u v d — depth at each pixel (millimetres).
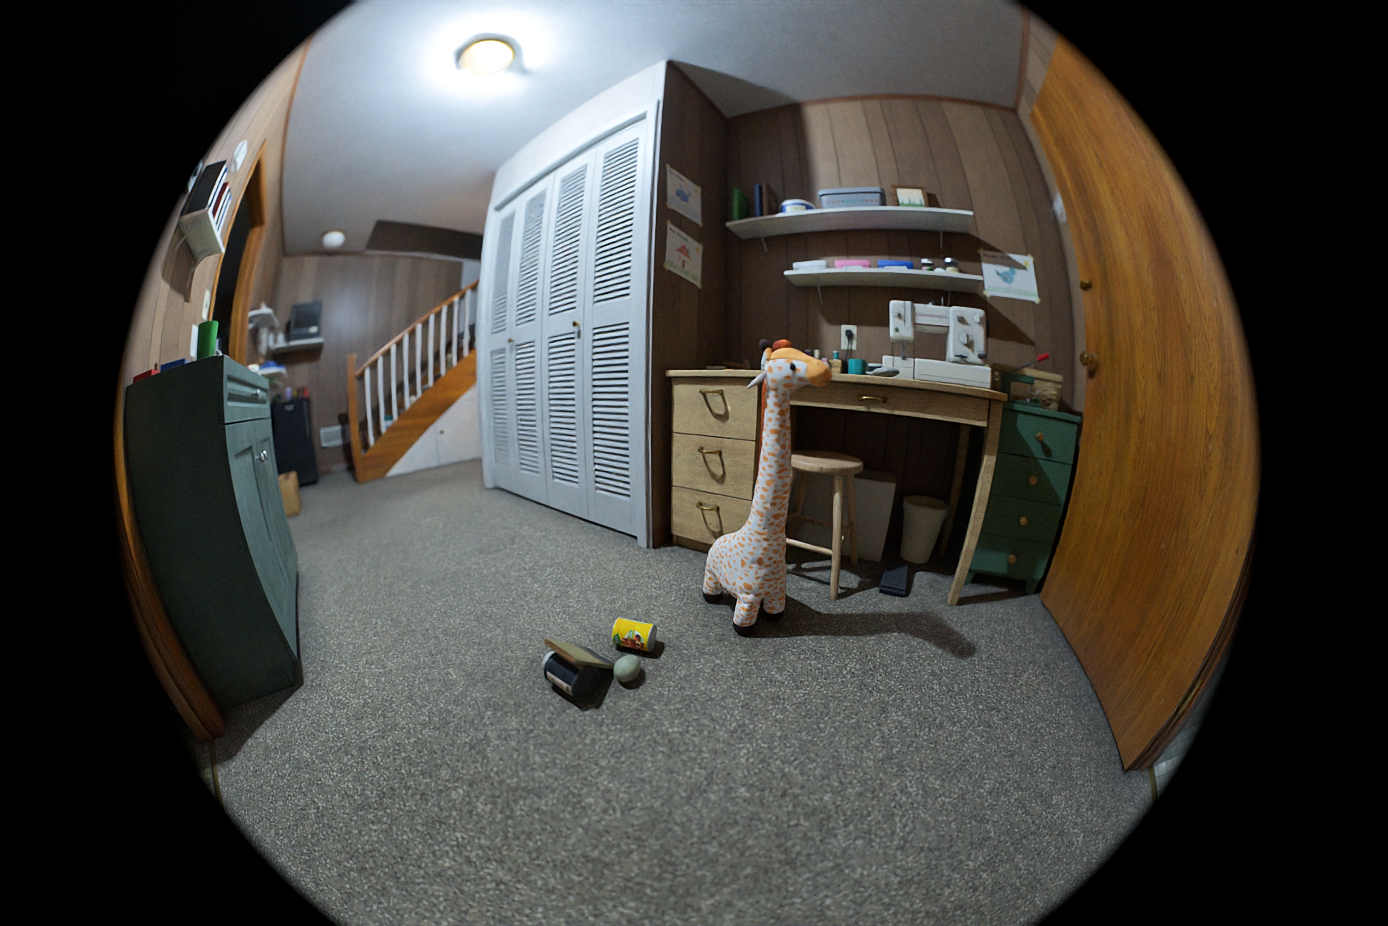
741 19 573
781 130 1273
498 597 1019
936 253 1095
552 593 1082
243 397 387
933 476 1326
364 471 2203
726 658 821
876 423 1435
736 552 913
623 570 1267
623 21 583
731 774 486
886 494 1241
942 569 1181
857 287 1343
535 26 504
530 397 1804
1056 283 781
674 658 821
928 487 1346
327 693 423
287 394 1775
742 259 1608
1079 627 525
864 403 979
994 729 427
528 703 623
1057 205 599
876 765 453
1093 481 599
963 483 1248
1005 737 391
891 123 956
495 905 156
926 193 1020
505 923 127
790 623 957
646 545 1447
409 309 2912
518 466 1994
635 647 825
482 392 2069
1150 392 299
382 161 1062
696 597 1106
